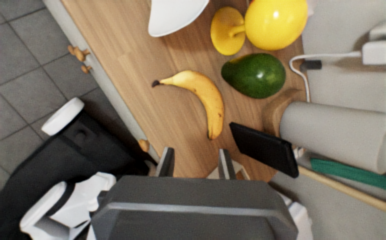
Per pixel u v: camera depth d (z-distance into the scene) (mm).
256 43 271
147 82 298
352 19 366
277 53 426
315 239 941
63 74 955
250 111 421
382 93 394
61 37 922
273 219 103
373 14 340
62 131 862
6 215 817
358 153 312
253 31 259
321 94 500
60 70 946
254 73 275
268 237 92
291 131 407
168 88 317
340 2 367
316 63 463
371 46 312
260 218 101
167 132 332
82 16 241
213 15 330
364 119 314
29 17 852
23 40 858
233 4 345
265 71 270
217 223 98
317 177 597
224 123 392
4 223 819
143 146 427
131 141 1194
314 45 447
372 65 343
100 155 934
